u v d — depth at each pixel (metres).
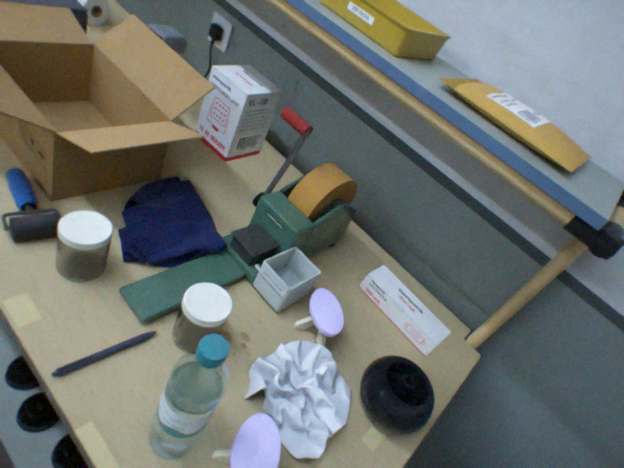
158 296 0.691
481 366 1.018
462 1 0.837
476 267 0.961
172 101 0.859
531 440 0.988
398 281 0.936
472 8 0.829
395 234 1.071
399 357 0.732
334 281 0.919
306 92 1.127
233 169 1.067
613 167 0.755
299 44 1.102
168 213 0.831
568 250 0.782
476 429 1.072
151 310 0.668
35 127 0.719
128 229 0.777
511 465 1.037
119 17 1.433
